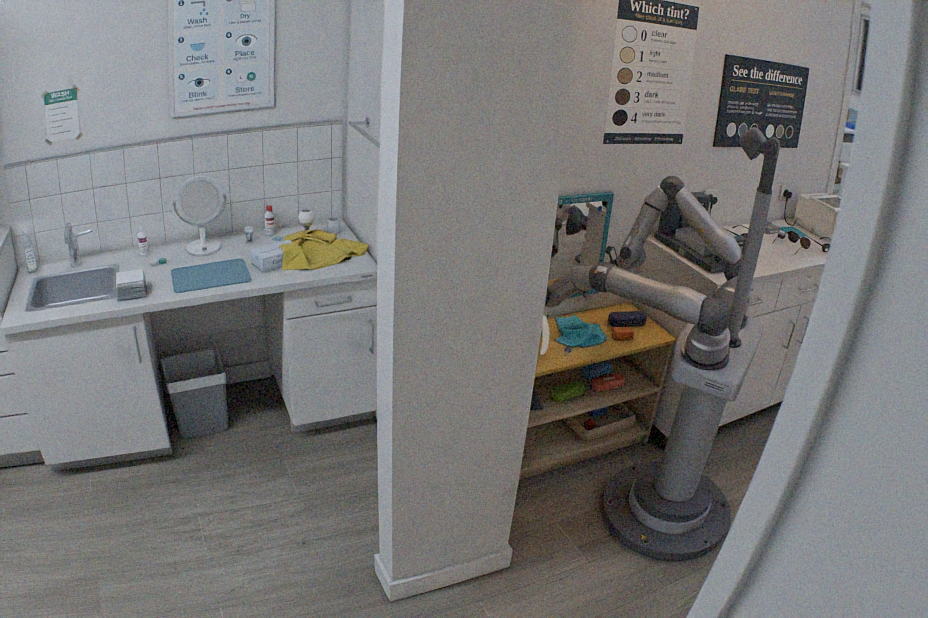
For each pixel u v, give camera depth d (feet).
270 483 8.479
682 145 8.826
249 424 9.528
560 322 8.994
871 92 1.493
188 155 8.584
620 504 8.264
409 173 4.864
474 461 6.465
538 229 5.551
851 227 1.654
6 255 7.501
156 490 8.073
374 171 8.495
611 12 7.475
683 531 7.753
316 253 8.848
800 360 1.903
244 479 8.490
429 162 4.889
